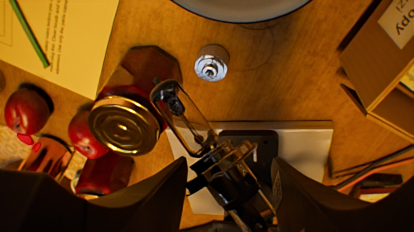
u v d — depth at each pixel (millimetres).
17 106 333
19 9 275
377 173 383
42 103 353
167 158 422
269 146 338
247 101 333
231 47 290
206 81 322
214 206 461
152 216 90
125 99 238
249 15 144
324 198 81
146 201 84
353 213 55
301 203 91
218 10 147
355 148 358
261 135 329
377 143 347
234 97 331
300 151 351
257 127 341
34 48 304
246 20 145
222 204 137
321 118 333
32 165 378
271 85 313
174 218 122
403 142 339
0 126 435
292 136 336
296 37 272
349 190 419
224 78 316
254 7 145
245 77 311
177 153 384
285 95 319
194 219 535
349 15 247
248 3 147
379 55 209
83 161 458
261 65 299
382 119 216
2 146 476
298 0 135
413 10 180
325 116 331
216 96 334
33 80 356
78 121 340
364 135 341
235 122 352
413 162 361
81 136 334
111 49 309
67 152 430
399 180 372
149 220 86
